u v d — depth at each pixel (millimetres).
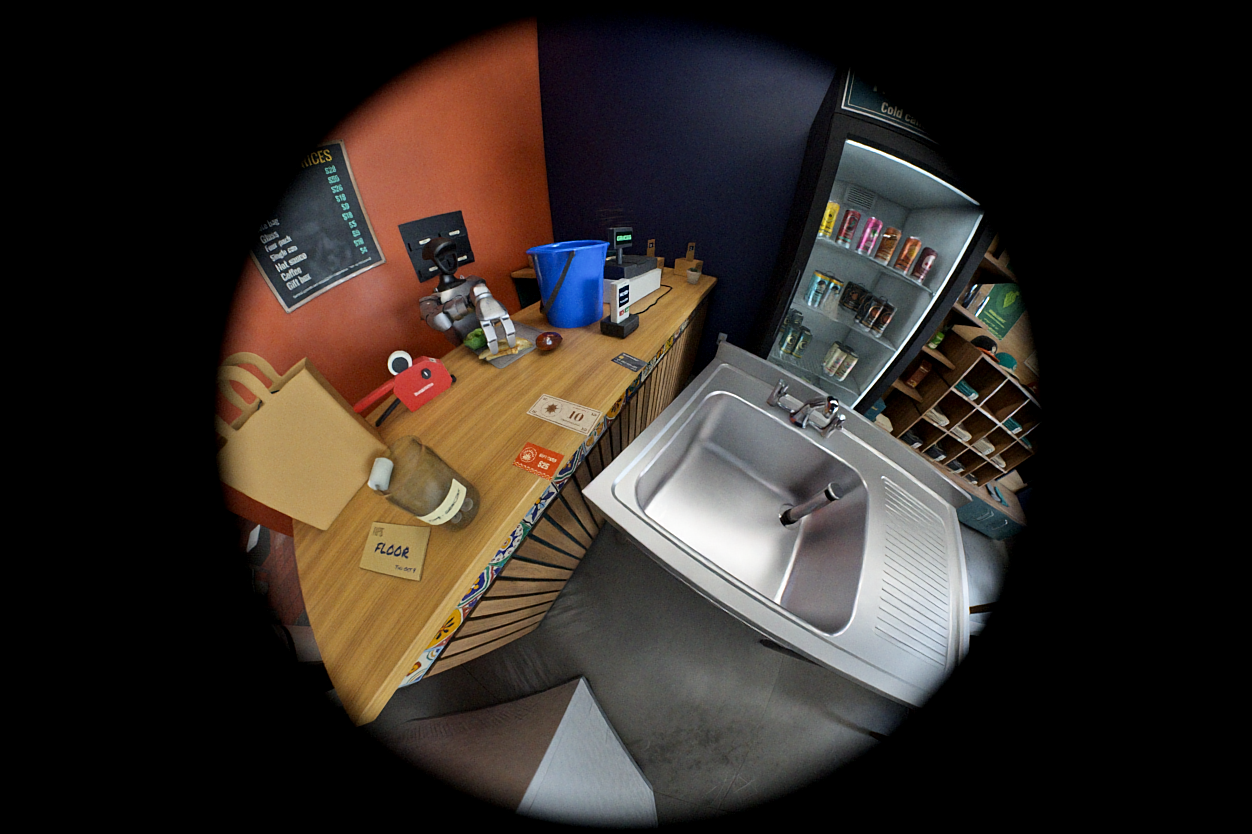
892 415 1041
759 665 612
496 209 1092
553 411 449
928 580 187
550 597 726
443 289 603
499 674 575
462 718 318
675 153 853
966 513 688
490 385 506
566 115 806
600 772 199
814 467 484
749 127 580
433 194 703
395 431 396
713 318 1589
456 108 444
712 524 553
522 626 556
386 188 480
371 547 217
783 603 380
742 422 587
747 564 471
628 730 451
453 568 234
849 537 331
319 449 201
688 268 1227
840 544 345
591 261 561
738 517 562
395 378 370
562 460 396
